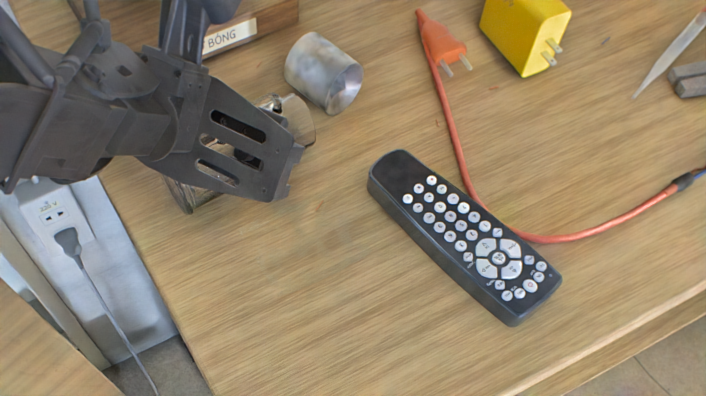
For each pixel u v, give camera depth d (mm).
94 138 290
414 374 453
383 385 450
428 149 522
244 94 544
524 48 525
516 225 496
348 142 525
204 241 493
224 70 554
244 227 497
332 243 492
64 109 263
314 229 496
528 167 516
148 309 1210
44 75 239
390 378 452
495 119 533
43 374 460
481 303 466
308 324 467
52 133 270
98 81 283
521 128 530
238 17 537
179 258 487
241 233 495
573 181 511
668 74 548
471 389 449
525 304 447
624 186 509
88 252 989
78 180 311
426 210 475
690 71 539
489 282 453
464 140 526
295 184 511
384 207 495
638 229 495
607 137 527
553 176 513
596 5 582
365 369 454
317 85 504
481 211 475
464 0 584
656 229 495
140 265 1082
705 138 527
